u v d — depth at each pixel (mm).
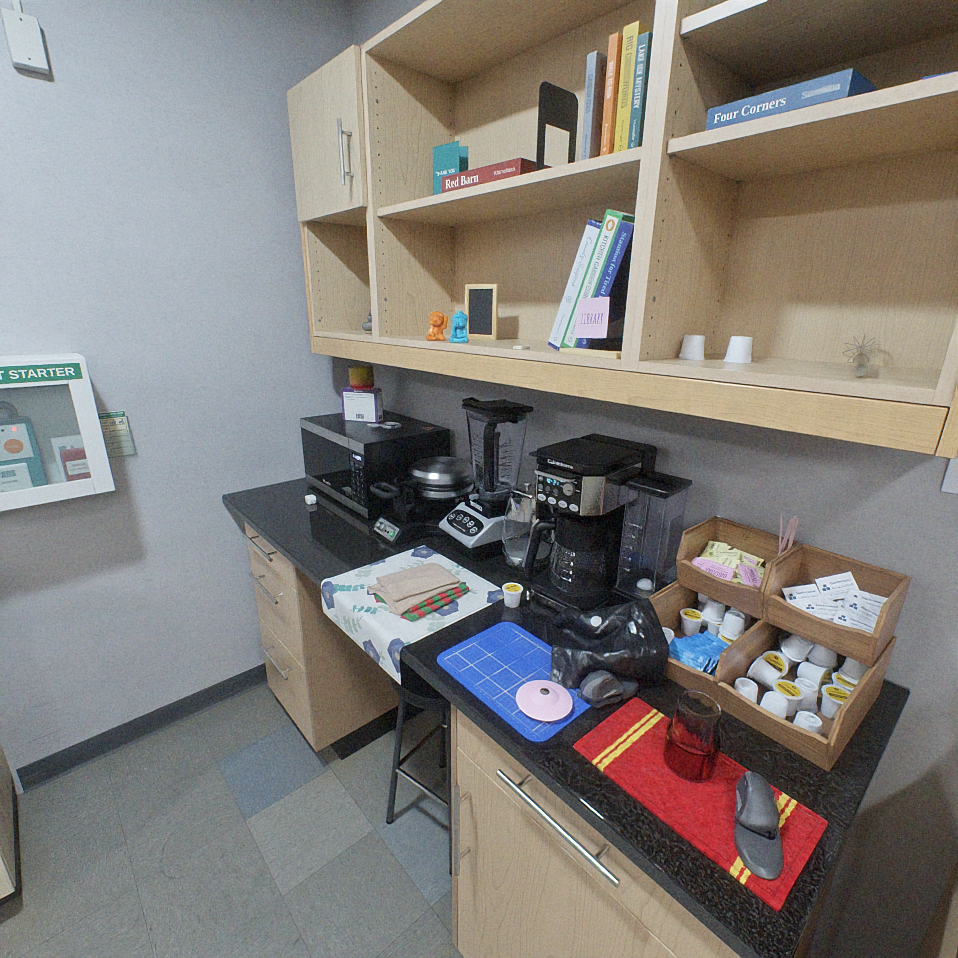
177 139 1616
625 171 962
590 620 1094
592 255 1028
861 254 915
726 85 917
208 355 1825
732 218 1049
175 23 1544
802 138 764
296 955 1339
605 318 1004
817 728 844
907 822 1055
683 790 783
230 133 1705
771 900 639
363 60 1364
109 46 1461
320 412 2160
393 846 1612
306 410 2117
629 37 886
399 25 1235
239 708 2153
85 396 1474
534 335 1516
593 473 1089
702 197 955
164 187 1624
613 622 1067
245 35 1667
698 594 1187
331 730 1842
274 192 1837
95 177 1510
